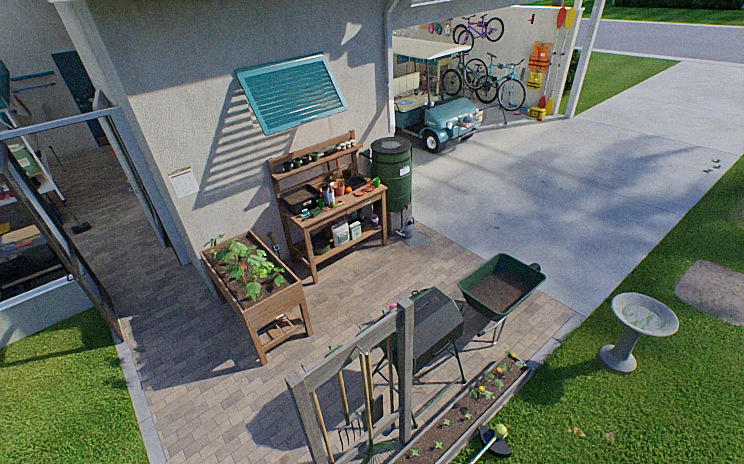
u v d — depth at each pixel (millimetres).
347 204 4343
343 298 4366
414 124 7973
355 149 4570
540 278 3745
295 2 3547
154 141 3310
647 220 5204
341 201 4398
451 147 7576
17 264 4276
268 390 3476
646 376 3334
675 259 4537
